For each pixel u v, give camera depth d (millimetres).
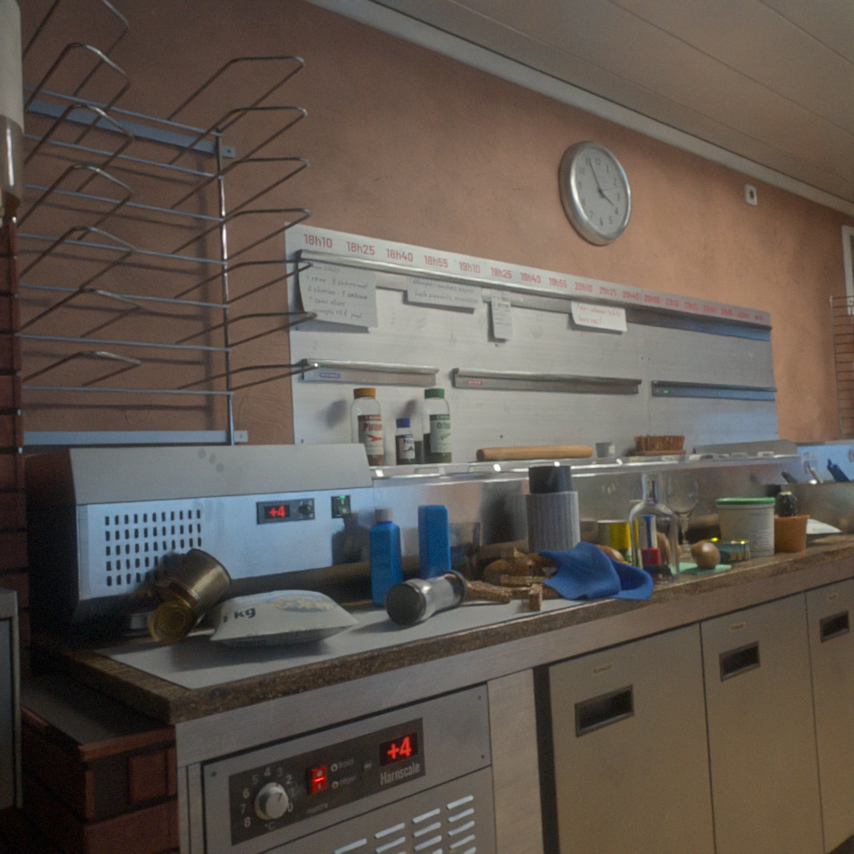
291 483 1424
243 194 1933
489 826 1221
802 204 3875
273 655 1086
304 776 1023
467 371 2330
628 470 2118
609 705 1471
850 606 2074
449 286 2331
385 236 2206
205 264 1858
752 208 3552
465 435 2345
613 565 1524
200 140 1668
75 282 1668
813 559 1906
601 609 1388
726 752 1655
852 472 3083
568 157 2701
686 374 3118
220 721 962
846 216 4197
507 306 2481
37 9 1657
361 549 1509
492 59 2493
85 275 1682
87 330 1677
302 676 1004
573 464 2501
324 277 2052
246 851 967
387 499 1556
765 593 1809
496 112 2528
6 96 1049
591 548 1519
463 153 2421
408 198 2269
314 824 1029
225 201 1901
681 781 1547
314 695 1047
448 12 2262
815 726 1912
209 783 944
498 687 1256
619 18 2338
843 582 2058
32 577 1371
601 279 2816
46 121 1653
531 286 2536
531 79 2613
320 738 1043
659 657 1529
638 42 2476
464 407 2350
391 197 2229
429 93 2349
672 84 2762
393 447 2171
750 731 1720
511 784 1260
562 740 1339
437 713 1171
